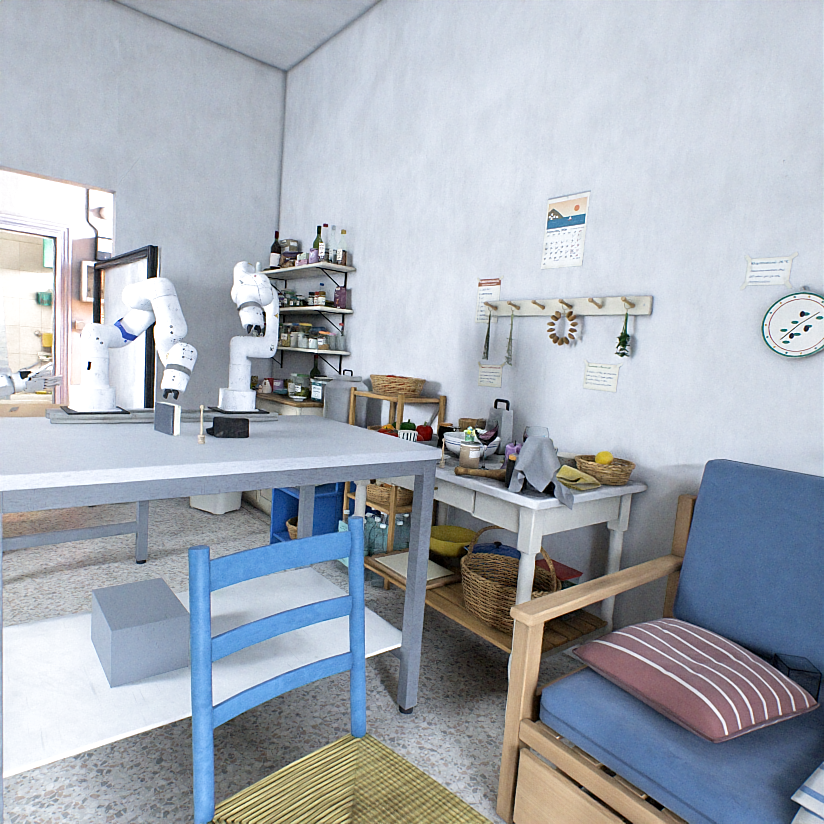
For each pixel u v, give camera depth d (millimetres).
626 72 2150
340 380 3281
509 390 2623
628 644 1421
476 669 2207
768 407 1784
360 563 1102
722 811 1072
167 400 4134
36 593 2556
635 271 2130
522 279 2556
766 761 1187
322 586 2306
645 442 2106
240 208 4276
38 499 1150
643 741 1221
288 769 1004
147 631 1581
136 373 3196
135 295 1752
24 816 1390
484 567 2285
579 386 2327
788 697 1295
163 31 3794
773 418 1774
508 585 2258
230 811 912
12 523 3432
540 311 2459
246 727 1773
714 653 1386
